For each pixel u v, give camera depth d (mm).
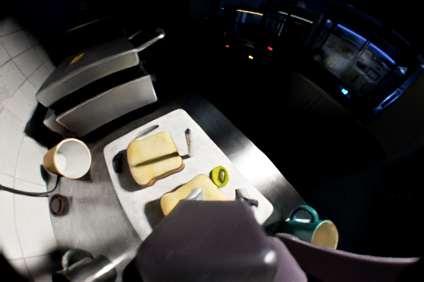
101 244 123
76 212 143
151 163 204
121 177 207
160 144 229
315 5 1856
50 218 104
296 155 1291
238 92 1589
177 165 210
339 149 901
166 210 162
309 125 932
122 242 140
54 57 262
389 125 336
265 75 1104
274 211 212
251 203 79
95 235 130
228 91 1785
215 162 256
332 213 902
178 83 428
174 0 1250
